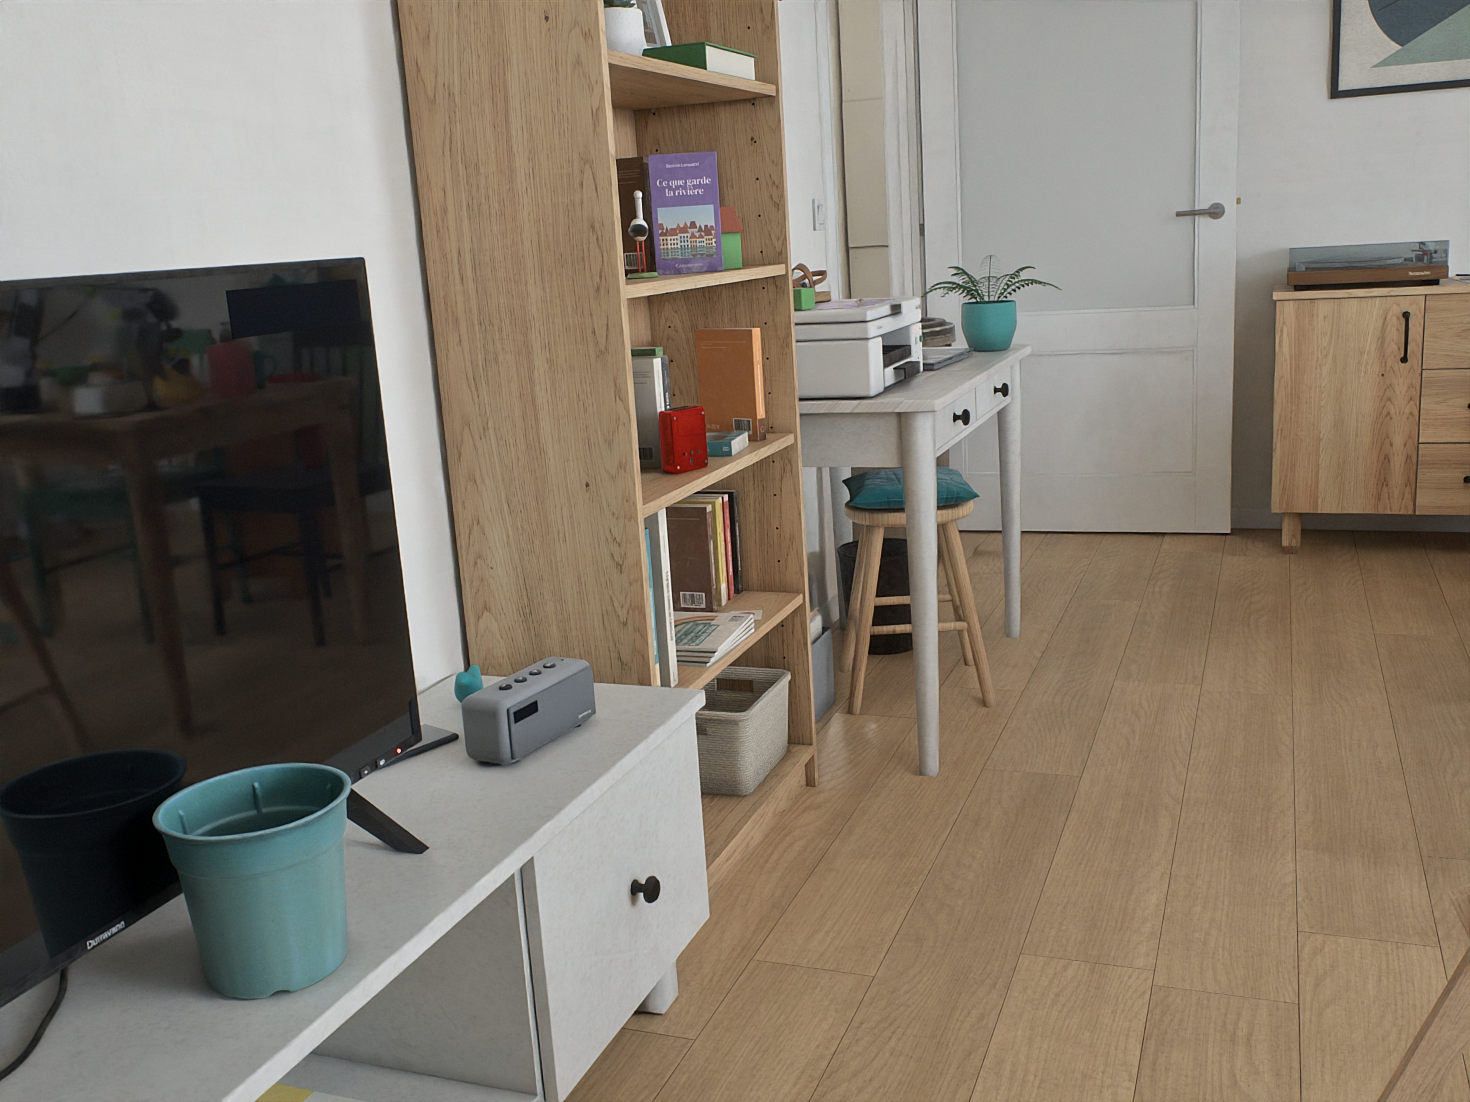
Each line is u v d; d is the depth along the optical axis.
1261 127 4.355
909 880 2.317
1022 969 2.023
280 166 1.692
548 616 2.026
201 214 1.570
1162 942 2.073
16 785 1.086
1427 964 1.969
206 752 1.280
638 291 1.932
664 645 2.118
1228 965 1.999
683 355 2.615
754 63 2.439
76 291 1.129
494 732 1.657
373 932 1.288
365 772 1.504
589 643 2.011
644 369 2.240
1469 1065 1.737
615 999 1.700
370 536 1.505
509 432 1.978
